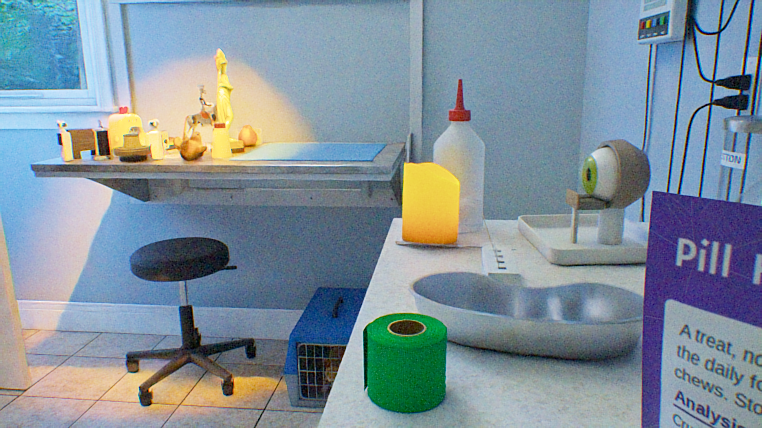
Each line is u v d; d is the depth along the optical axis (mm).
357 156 1808
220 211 2433
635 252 677
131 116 1897
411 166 744
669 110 1333
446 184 737
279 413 1980
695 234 179
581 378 430
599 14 1956
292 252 2442
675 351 188
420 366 380
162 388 2145
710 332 178
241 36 2251
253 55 2264
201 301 2542
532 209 2291
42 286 2610
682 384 187
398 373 381
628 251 677
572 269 669
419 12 2141
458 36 2166
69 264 2568
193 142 1806
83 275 2574
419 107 2223
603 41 1902
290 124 2313
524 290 503
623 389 414
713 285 178
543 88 2178
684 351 185
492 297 523
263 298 2507
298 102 2289
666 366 193
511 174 2267
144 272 1975
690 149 1215
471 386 421
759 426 166
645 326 199
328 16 2199
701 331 181
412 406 386
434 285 539
